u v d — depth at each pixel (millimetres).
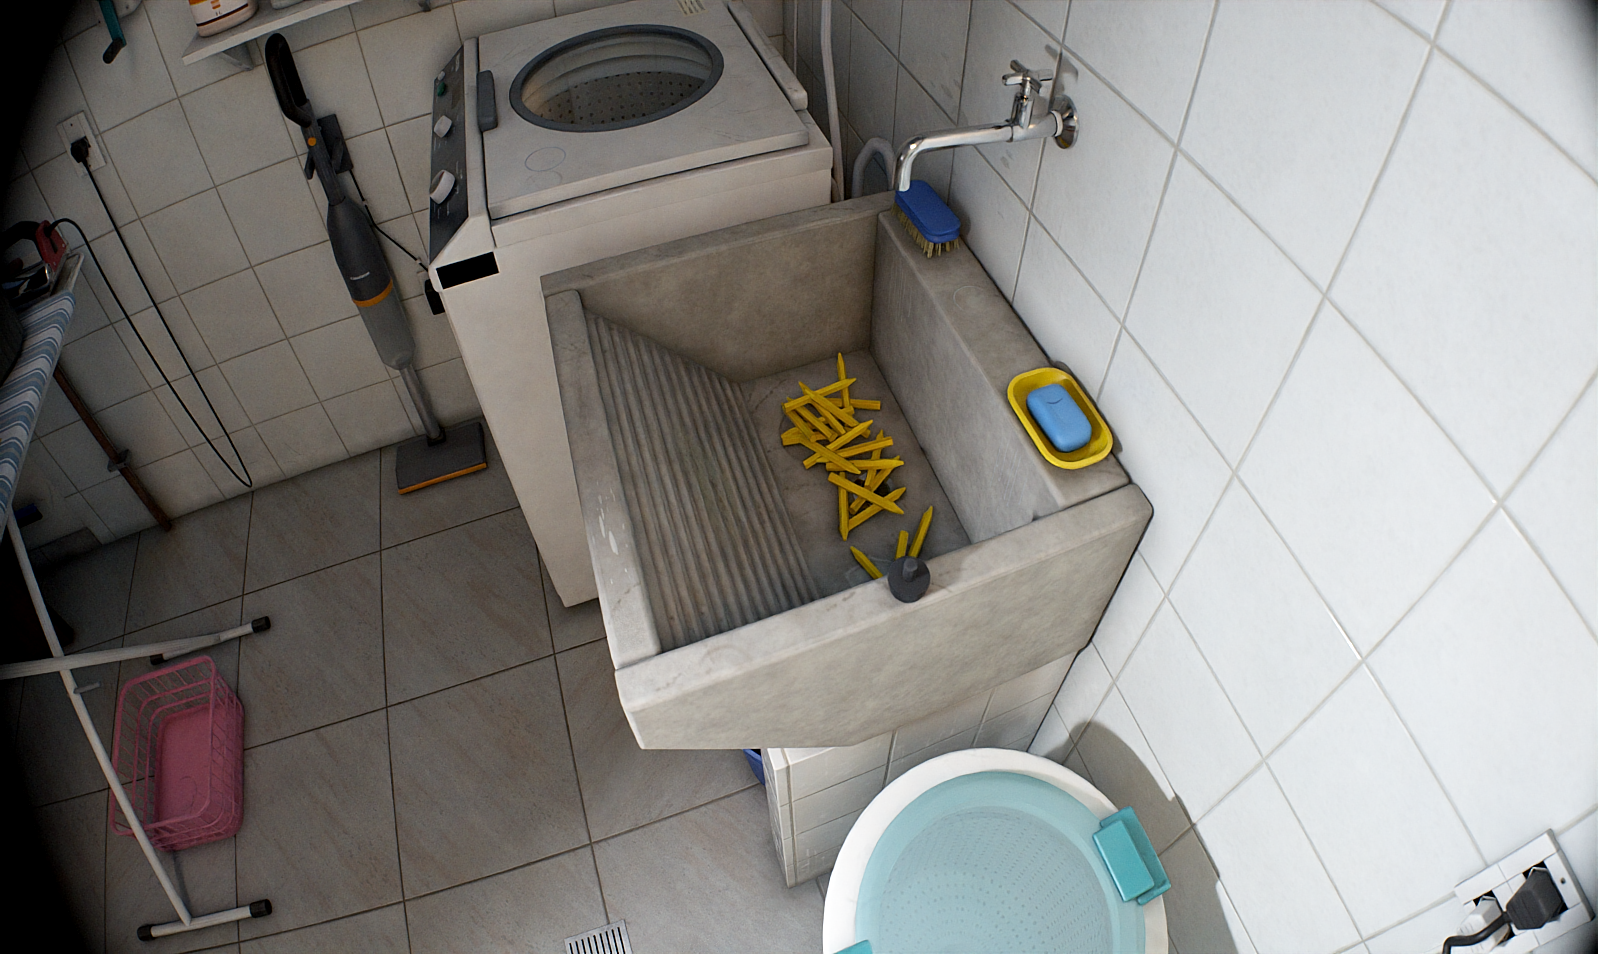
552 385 1304
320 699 1597
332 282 1656
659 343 1191
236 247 1492
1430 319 481
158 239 1387
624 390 1039
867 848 871
